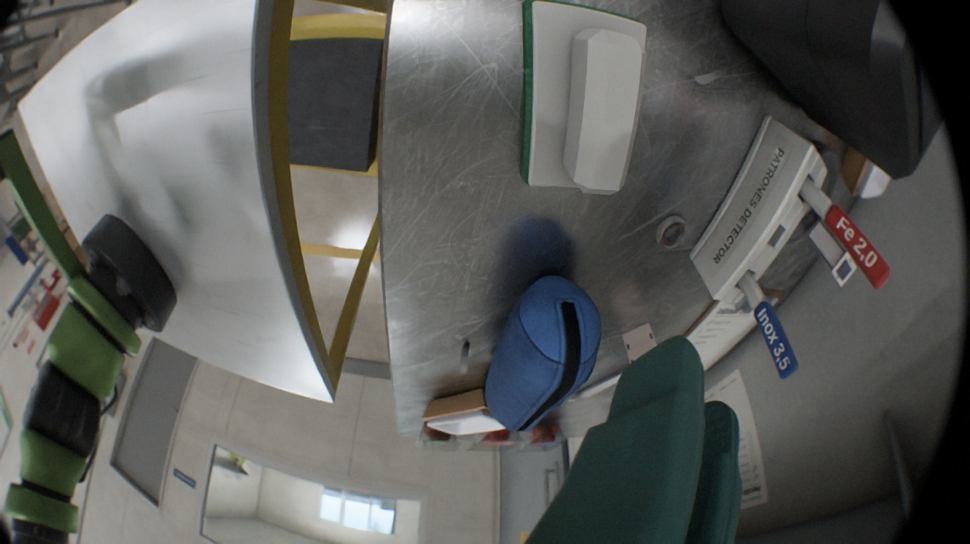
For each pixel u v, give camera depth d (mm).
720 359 394
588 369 182
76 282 90
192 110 94
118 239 137
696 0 58
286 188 175
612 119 92
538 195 180
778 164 91
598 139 100
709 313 268
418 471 1786
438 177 174
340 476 1645
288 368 335
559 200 182
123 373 1427
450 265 231
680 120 124
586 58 81
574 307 191
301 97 589
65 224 545
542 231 202
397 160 166
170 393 1628
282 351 297
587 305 193
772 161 96
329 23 505
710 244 176
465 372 304
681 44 86
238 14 62
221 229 163
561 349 176
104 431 896
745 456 246
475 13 99
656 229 191
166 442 1300
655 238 197
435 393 440
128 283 149
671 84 108
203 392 1742
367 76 567
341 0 137
